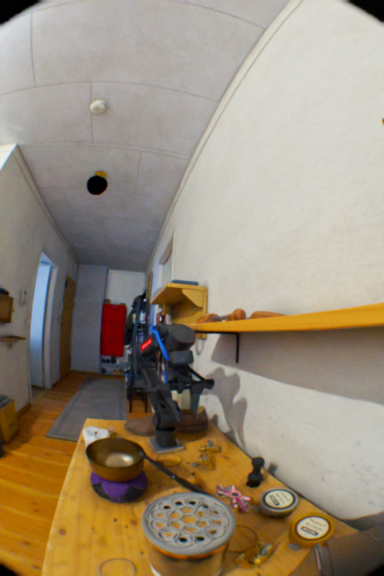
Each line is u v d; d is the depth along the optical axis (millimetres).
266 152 530
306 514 177
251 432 489
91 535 127
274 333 479
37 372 2365
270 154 511
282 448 363
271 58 397
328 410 284
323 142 312
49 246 2307
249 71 575
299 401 359
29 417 1418
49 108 716
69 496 208
